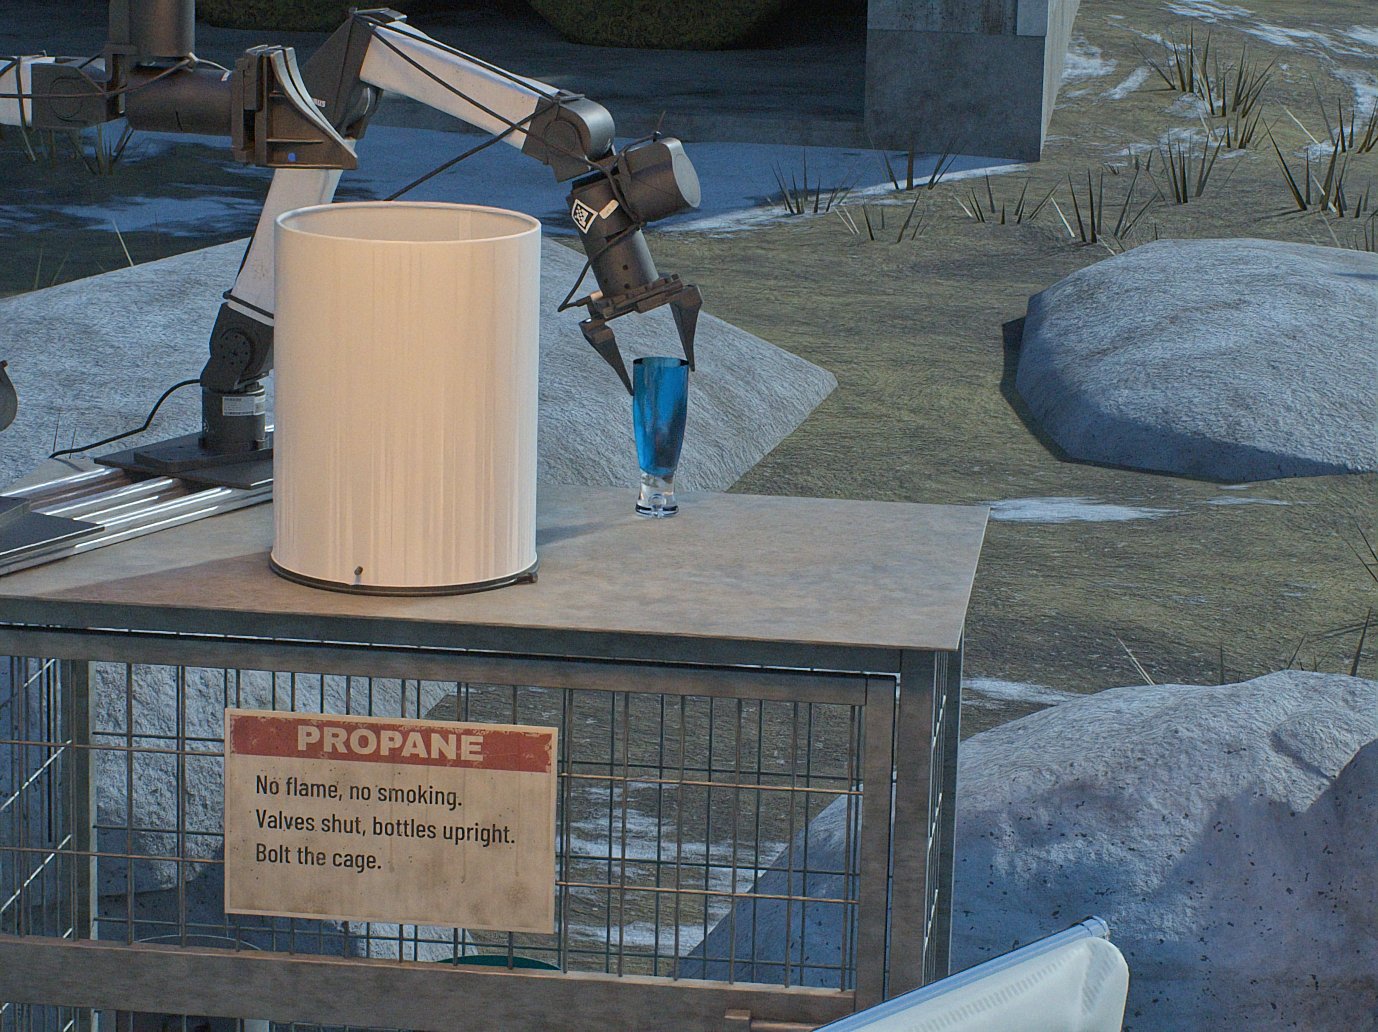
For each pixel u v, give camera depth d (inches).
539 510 154.60
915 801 138.59
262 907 142.12
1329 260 402.38
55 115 138.64
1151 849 183.29
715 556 148.01
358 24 150.66
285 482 142.34
